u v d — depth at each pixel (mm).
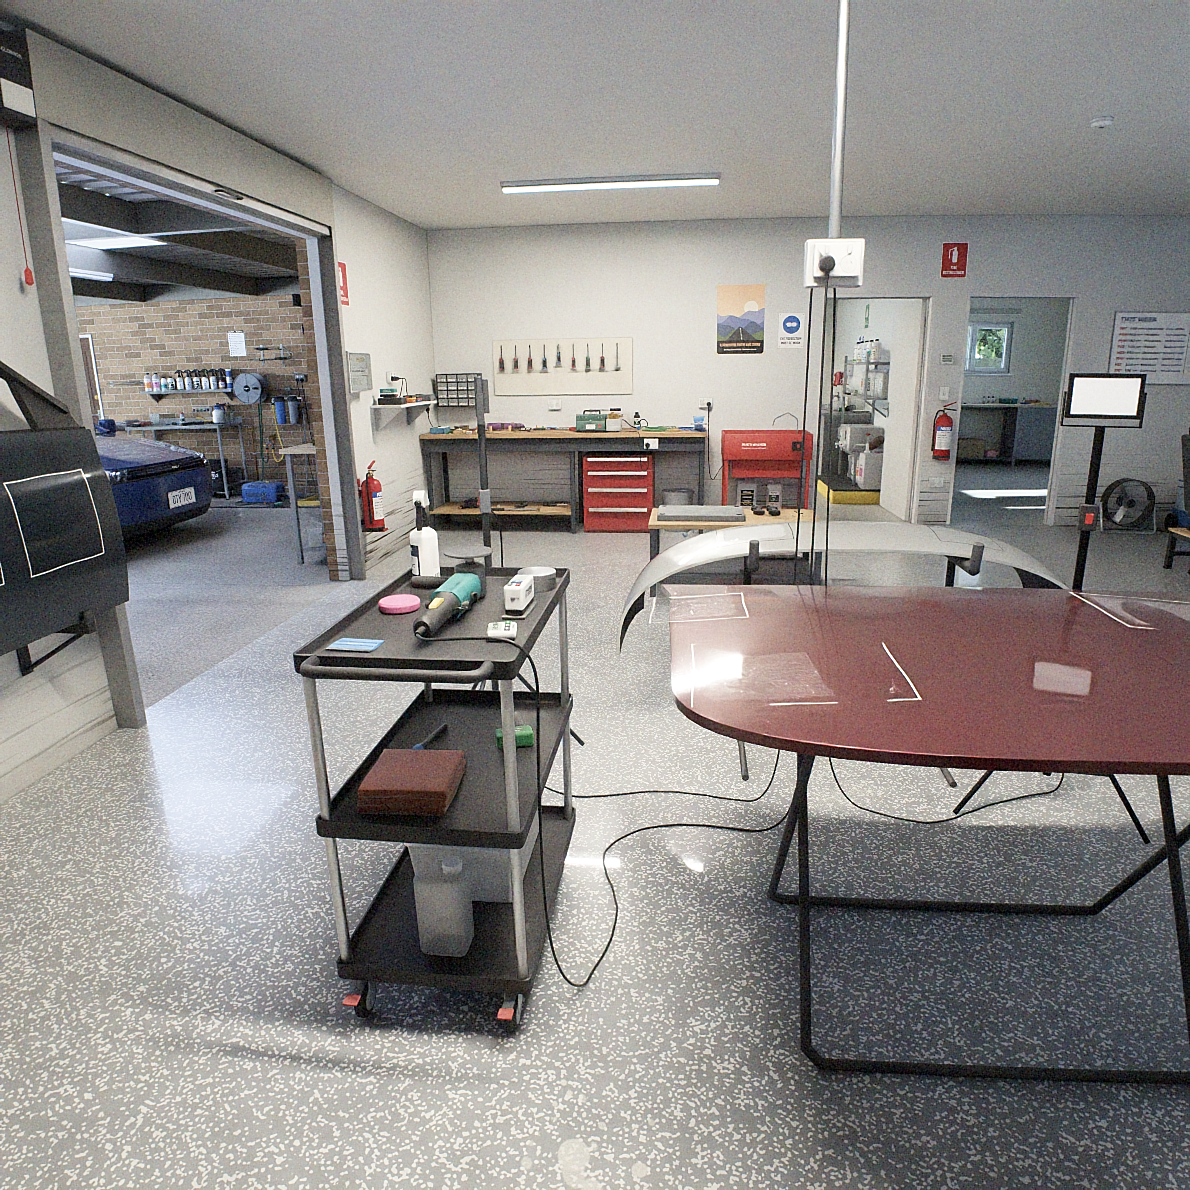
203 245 5778
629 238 6950
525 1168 1439
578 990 1878
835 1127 1507
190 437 9925
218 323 9480
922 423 7098
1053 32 2902
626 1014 1803
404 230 6586
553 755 1962
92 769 2966
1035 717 1254
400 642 1699
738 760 2987
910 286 6794
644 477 6995
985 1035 1710
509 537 7057
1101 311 6663
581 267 7064
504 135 4280
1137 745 1153
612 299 7110
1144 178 5167
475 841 1615
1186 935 1629
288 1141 1490
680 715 3386
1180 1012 1739
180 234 5502
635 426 7334
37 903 2187
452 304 7280
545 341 7263
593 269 7057
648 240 6937
